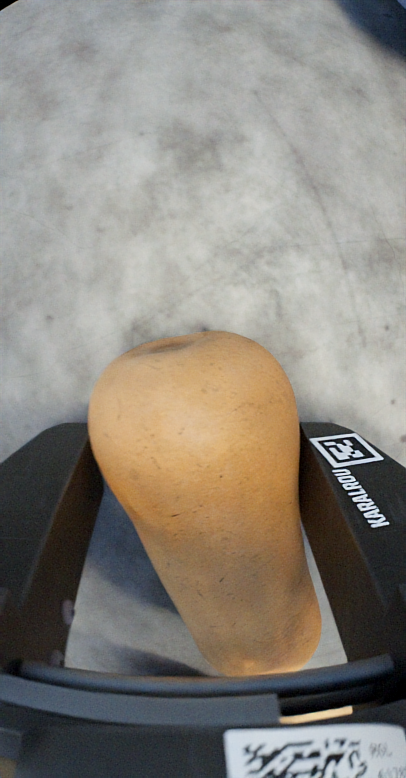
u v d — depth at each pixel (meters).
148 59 0.118
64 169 0.126
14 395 0.141
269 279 0.140
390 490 0.093
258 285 0.140
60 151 0.124
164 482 0.092
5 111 0.116
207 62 0.121
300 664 0.124
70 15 0.107
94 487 0.115
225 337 0.106
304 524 0.116
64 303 0.136
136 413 0.091
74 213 0.130
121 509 0.152
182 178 0.131
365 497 0.090
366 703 0.060
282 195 0.135
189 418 0.089
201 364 0.094
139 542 0.155
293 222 0.137
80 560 0.093
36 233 0.130
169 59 0.119
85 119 0.122
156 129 0.126
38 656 0.056
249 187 0.133
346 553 0.081
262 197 0.134
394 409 0.152
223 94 0.125
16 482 0.087
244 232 0.136
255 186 0.133
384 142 0.132
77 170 0.127
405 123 0.131
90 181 0.128
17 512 0.077
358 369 0.148
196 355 0.096
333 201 0.136
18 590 0.058
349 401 0.150
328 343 0.146
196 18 0.114
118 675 0.051
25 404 0.142
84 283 0.135
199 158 0.130
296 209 0.136
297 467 0.113
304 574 0.122
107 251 0.134
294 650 0.119
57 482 0.089
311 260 0.140
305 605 0.121
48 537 0.073
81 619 0.162
